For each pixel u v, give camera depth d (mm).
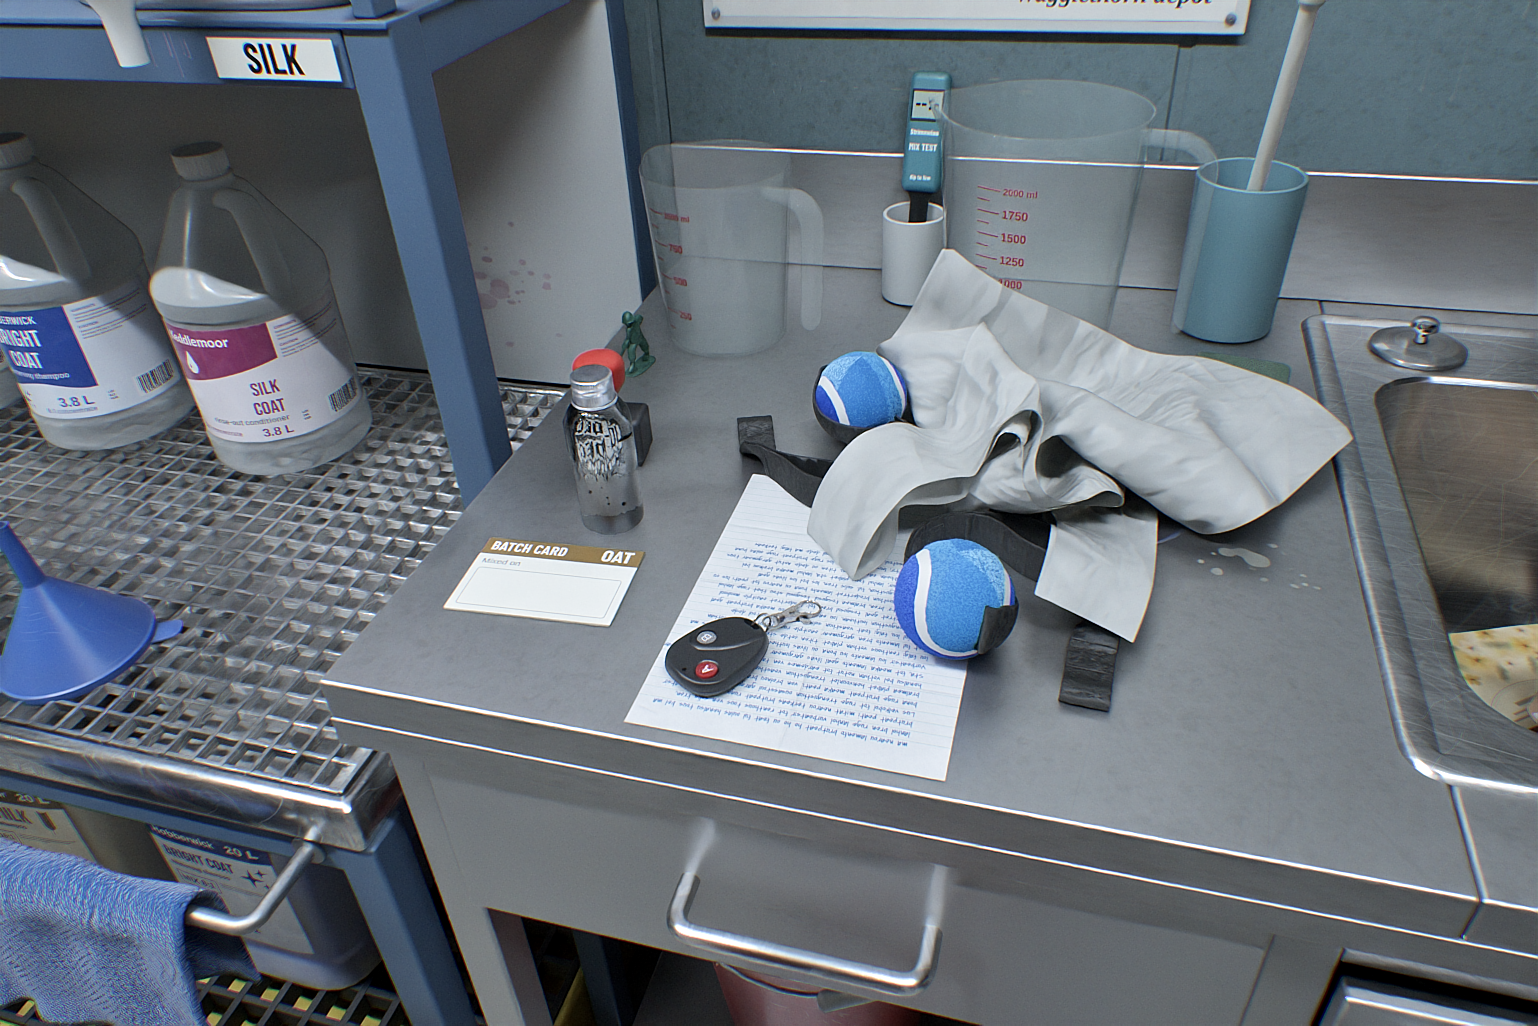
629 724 575
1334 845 495
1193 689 577
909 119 930
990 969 607
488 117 1016
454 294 755
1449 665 579
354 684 610
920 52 927
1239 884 503
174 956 732
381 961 1308
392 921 794
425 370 1278
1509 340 861
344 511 1001
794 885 612
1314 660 590
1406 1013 538
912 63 934
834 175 991
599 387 657
